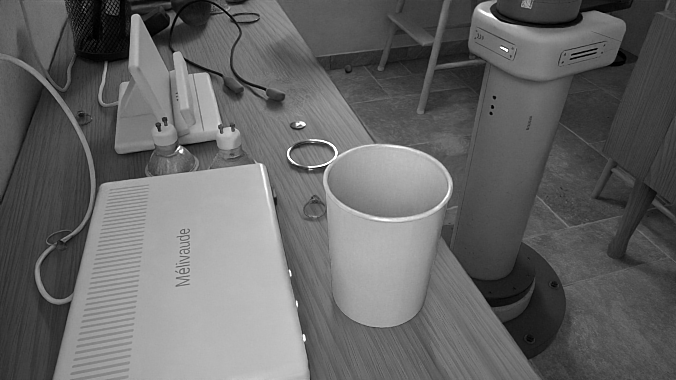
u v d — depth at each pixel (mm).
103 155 484
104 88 601
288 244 386
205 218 352
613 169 1650
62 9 820
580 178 1854
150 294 297
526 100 956
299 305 339
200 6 746
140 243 332
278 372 257
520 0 864
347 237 282
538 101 955
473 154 1108
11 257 374
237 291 299
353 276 299
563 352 1256
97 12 650
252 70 645
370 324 322
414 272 294
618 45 916
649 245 1569
